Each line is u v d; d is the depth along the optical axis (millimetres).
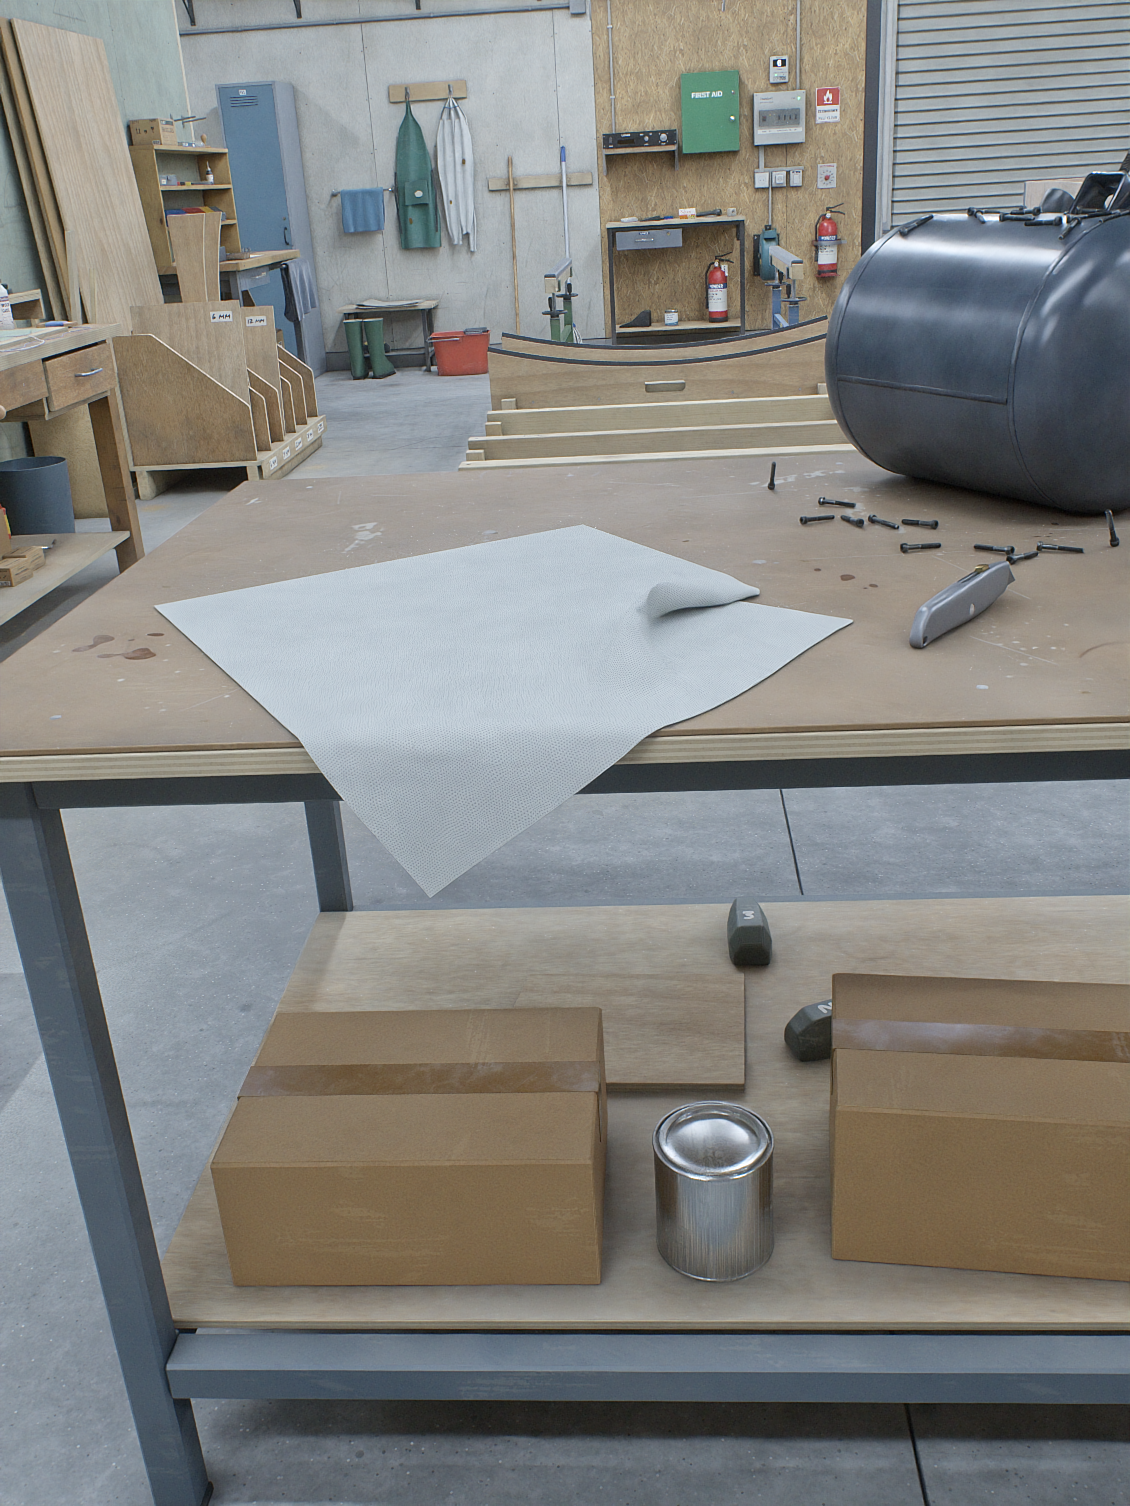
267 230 8735
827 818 2562
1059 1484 1256
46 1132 1822
